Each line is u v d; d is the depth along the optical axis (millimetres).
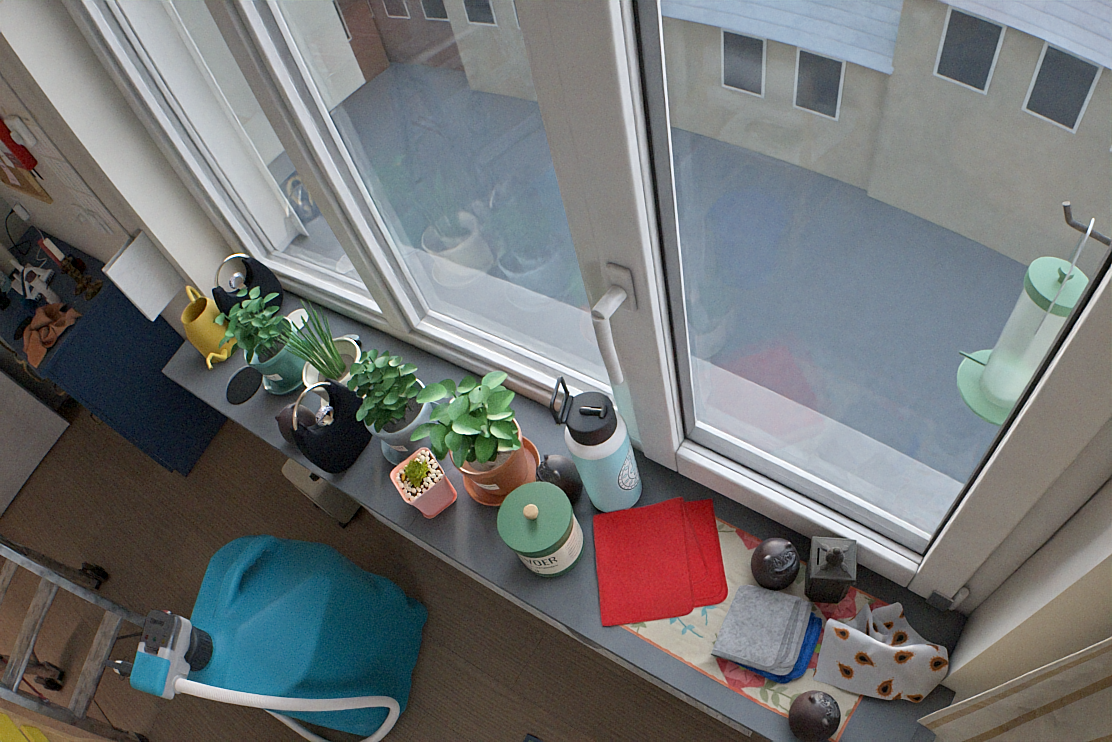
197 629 1198
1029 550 817
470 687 1909
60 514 2066
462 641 1949
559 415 895
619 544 1095
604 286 769
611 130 509
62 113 661
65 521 2056
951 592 987
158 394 1830
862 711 1027
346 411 1057
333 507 1934
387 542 2041
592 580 1081
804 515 1022
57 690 1812
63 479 2117
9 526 2048
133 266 1041
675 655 1046
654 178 584
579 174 605
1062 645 721
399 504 1117
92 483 2109
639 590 1072
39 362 1352
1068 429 573
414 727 1868
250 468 2123
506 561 1088
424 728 1868
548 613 1064
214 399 1192
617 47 428
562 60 452
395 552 2031
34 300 1416
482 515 1113
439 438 938
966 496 791
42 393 2116
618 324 795
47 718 1807
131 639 1916
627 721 1892
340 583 1475
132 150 847
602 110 491
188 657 1163
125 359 1636
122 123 791
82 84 663
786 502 1028
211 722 1843
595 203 609
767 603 1046
